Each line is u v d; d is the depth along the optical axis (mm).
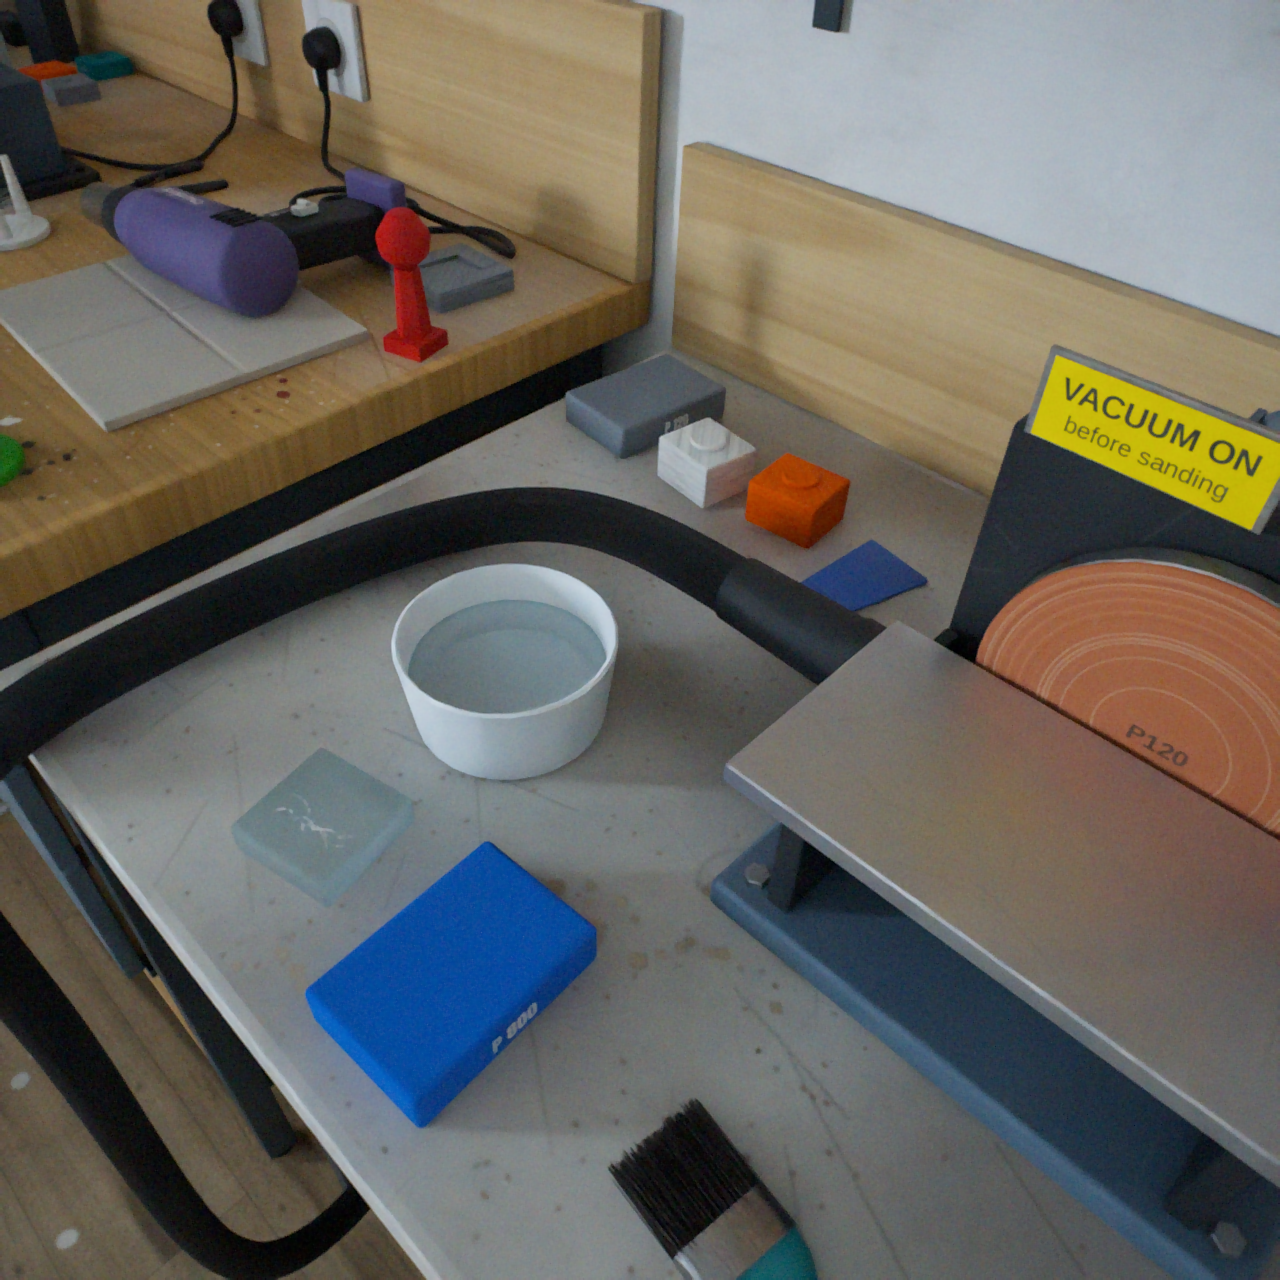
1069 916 322
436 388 736
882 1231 362
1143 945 315
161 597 601
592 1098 394
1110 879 333
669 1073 402
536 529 610
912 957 422
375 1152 377
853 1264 354
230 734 525
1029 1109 377
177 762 511
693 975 434
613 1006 422
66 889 901
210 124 1122
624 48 726
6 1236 1106
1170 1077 285
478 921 422
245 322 757
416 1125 381
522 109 829
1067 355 336
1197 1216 339
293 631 583
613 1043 411
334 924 447
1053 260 601
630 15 709
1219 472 319
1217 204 531
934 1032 398
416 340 733
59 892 1428
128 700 540
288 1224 1127
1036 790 360
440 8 838
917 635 417
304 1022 413
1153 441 329
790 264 719
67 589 630
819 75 656
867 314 694
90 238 886
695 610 605
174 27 1160
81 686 506
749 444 680
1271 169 506
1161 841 345
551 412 764
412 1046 382
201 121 1129
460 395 757
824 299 713
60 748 515
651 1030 415
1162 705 358
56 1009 594
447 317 787
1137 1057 289
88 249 868
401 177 991
